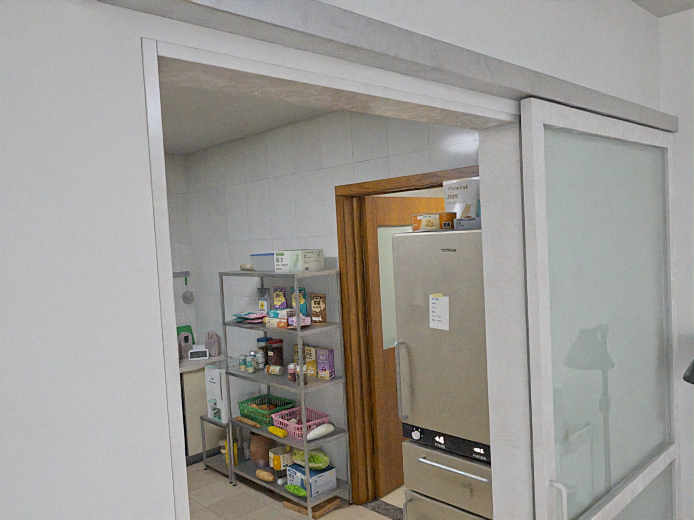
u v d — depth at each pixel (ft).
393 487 12.943
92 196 2.481
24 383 2.298
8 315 2.258
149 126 2.645
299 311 11.407
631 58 6.801
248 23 2.836
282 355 14.000
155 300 2.681
